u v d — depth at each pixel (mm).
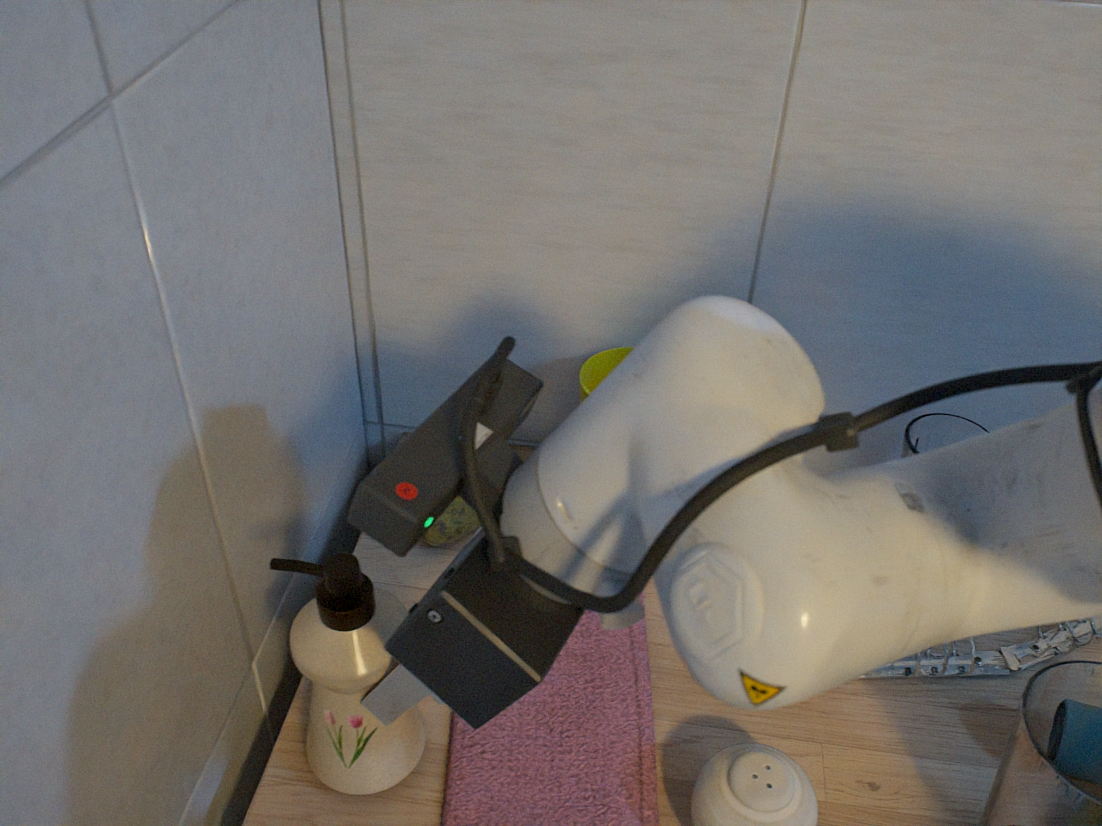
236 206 579
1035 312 734
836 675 327
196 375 553
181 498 553
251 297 615
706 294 764
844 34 633
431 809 613
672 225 733
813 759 648
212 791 645
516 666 421
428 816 610
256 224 610
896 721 672
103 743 498
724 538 331
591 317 792
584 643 701
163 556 540
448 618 424
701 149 694
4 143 373
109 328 461
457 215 753
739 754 580
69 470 441
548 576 401
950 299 737
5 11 365
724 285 757
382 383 865
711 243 737
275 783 623
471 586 428
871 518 345
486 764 626
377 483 415
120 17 439
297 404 719
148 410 505
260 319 633
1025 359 759
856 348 775
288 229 663
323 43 687
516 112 697
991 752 656
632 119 688
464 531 776
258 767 726
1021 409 788
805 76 653
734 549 327
